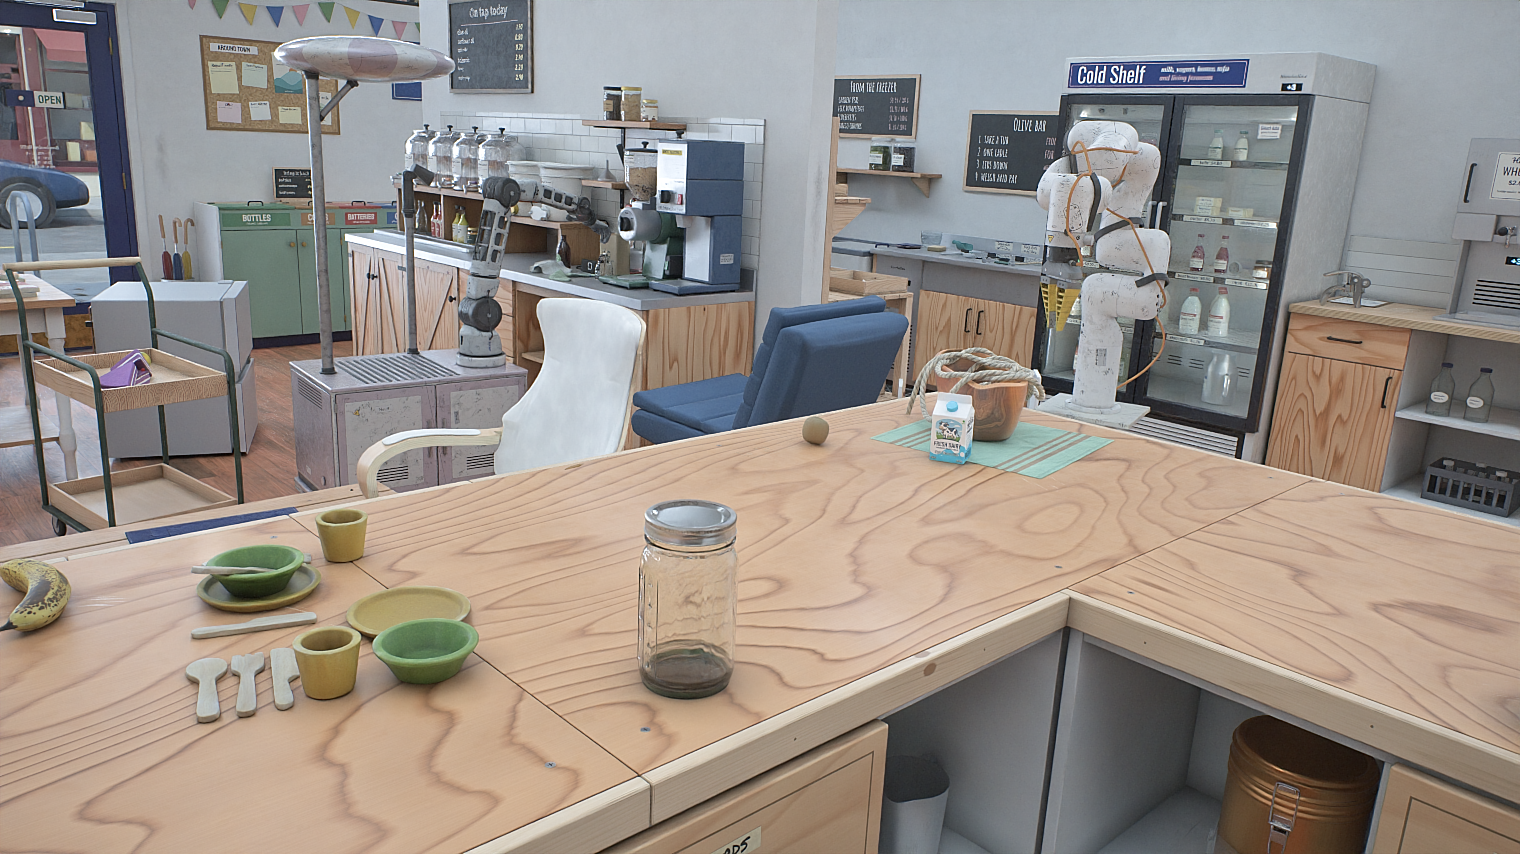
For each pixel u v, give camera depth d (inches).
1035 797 56.14
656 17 189.56
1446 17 194.15
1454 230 181.17
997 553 57.20
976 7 265.40
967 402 73.06
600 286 176.63
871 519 61.50
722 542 39.62
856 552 56.39
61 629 43.96
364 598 46.99
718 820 37.73
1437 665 46.59
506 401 162.37
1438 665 46.60
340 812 33.15
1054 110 253.72
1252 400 200.07
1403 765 42.40
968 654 46.97
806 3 163.42
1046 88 254.46
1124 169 93.15
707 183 168.56
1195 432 209.71
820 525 60.14
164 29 272.46
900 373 195.41
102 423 134.86
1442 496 187.47
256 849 31.29
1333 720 43.86
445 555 53.42
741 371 181.17
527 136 224.33
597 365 107.21
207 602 46.14
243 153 291.17
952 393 77.49
